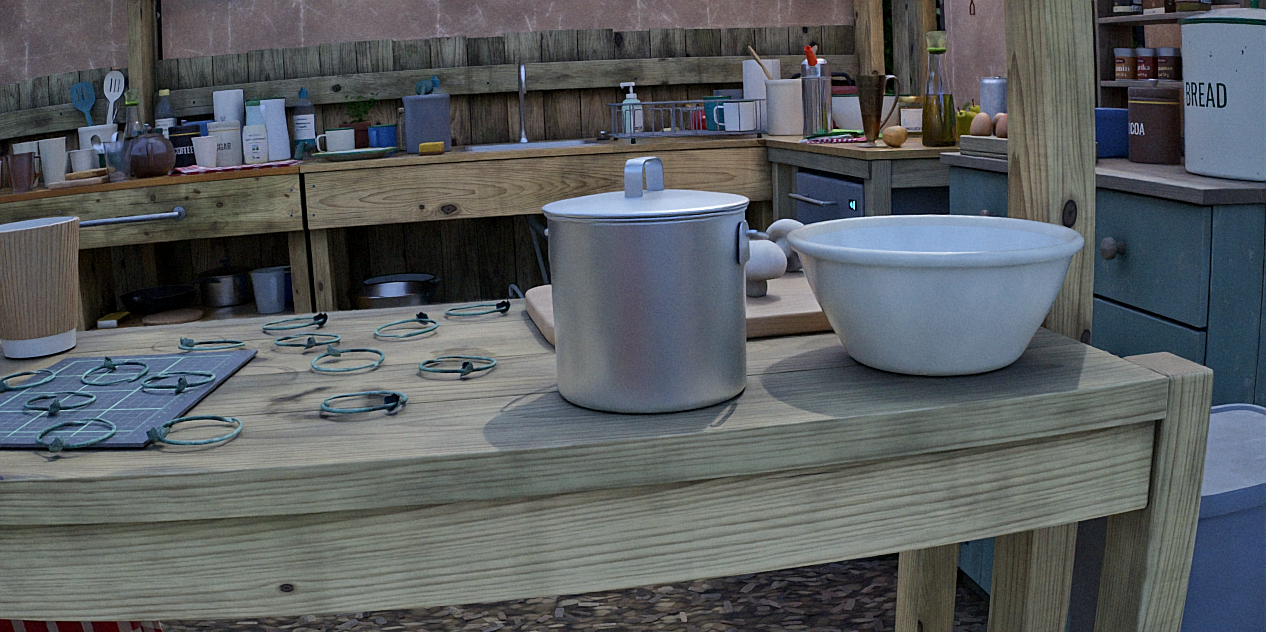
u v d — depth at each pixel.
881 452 0.613
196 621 2.140
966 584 2.201
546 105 3.422
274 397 0.694
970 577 2.070
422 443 0.589
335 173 2.710
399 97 3.299
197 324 0.958
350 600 0.588
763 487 0.617
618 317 0.616
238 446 0.590
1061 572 0.846
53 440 0.588
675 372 0.621
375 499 0.567
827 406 0.627
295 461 0.563
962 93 3.024
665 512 0.609
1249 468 0.811
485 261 3.479
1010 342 0.661
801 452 0.604
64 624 1.014
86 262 2.747
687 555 0.617
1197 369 0.656
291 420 0.640
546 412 0.641
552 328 0.806
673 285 0.611
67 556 0.555
